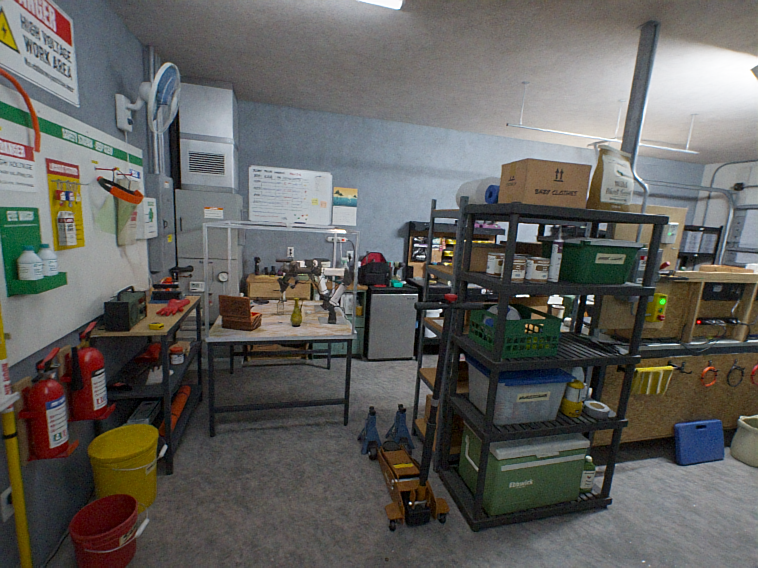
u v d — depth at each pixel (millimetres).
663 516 2108
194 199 3361
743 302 2636
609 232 2203
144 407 2496
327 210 4245
